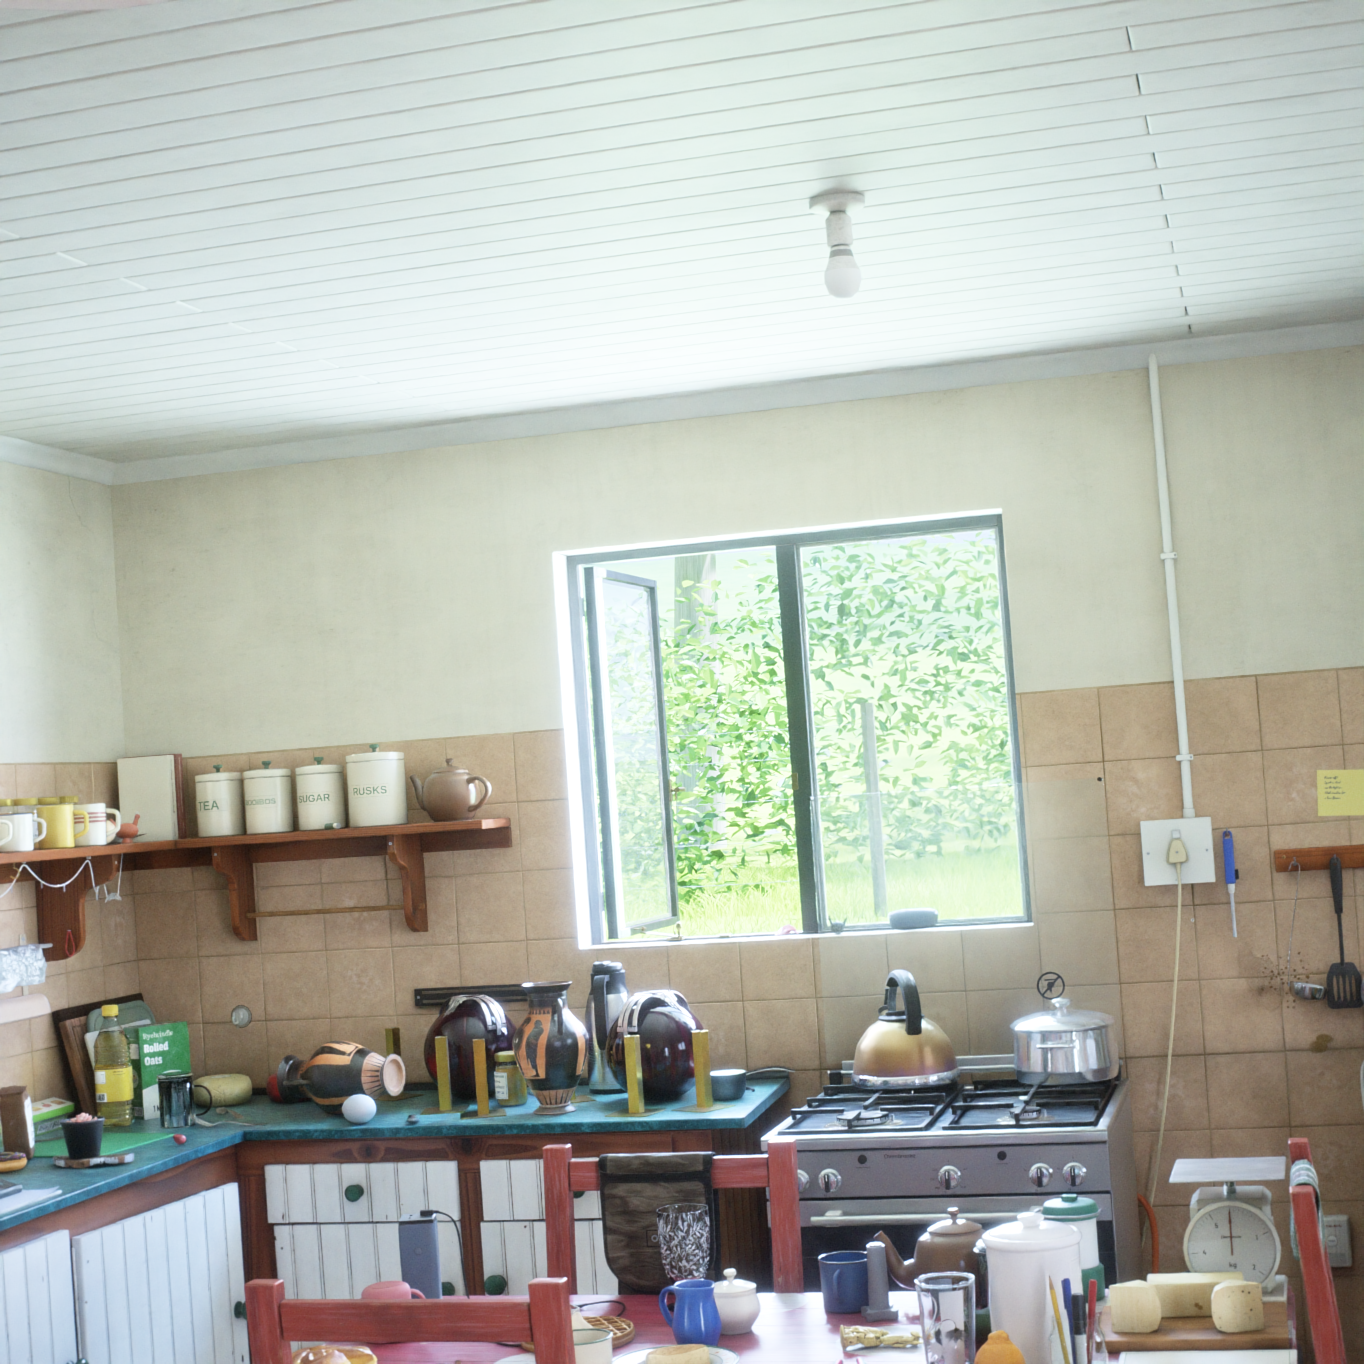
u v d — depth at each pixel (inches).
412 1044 212.31
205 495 219.67
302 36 103.25
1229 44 113.39
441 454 213.27
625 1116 184.70
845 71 114.05
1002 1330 117.59
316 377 184.42
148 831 214.63
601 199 135.52
